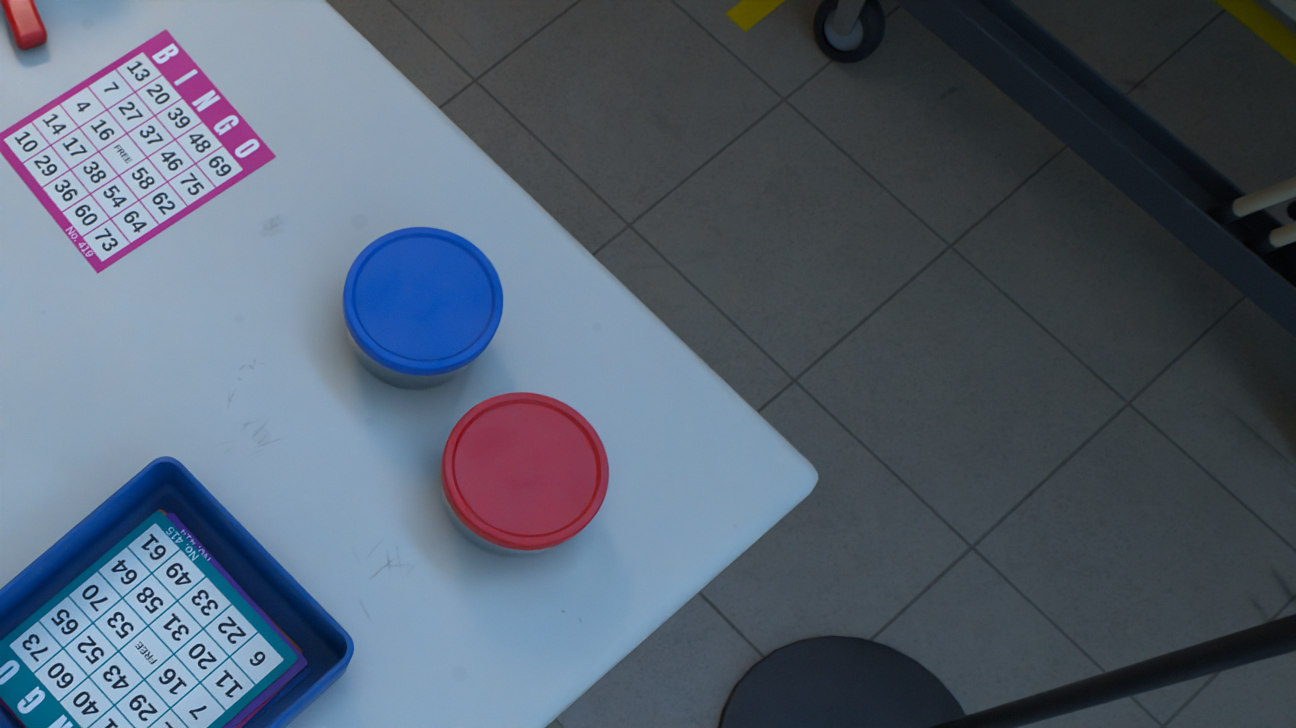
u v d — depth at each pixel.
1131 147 1.423
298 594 0.667
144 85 0.786
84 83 0.787
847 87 1.637
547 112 1.633
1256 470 1.500
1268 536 1.480
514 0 1.675
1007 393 1.528
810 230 1.586
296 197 0.766
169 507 0.713
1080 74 1.433
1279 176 1.598
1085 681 1.017
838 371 1.538
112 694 0.677
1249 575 1.469
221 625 0.686
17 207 0.766
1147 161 1.418
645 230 1.589
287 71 0.788
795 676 1.430
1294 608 1.458
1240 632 0.864
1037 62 1.452
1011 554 1.478
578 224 1.592
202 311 0.748
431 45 1.660
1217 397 1.524
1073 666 1.444
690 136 1.621
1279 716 1.427
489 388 0.733
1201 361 1.536
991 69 1.457
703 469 0.720
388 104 0.781
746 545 0.713
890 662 1.436
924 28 1.658
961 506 1.493
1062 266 1.570
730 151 1.615
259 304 0.748
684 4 1.671
